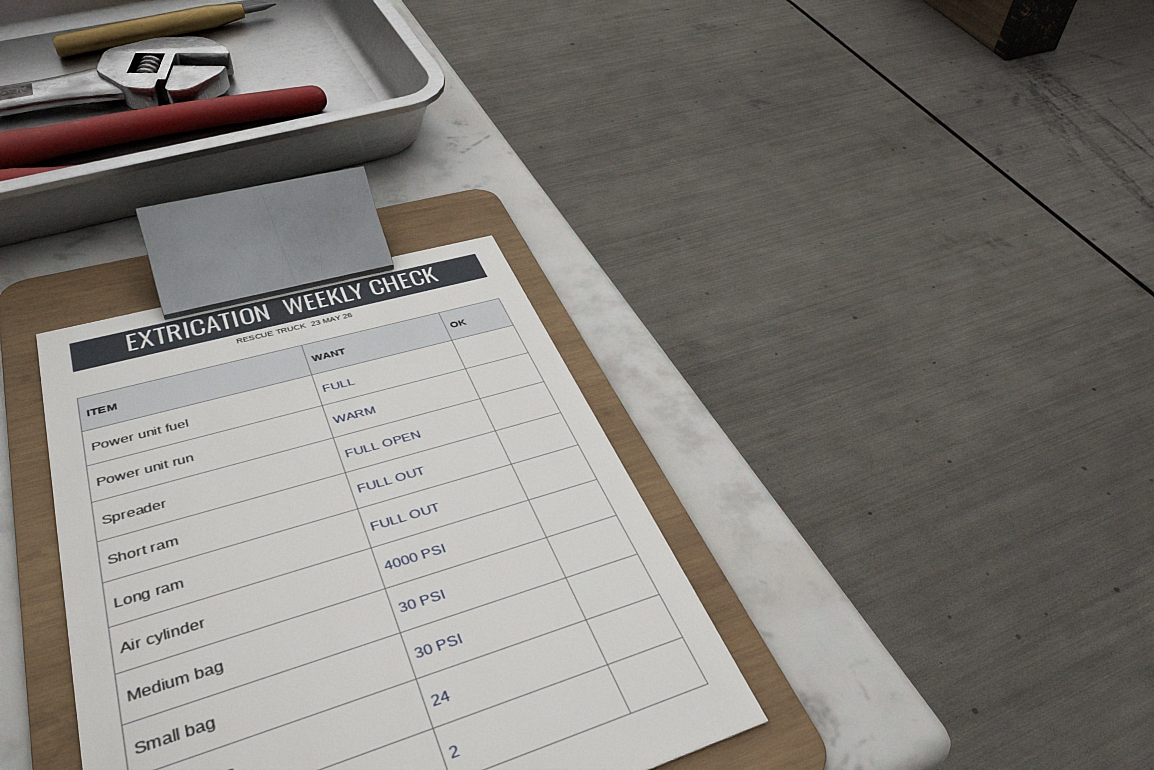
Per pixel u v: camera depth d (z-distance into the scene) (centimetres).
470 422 40.7
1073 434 143.5
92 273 45.5
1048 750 111.6
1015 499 135.1
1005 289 164.1
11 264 46.1
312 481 38.3
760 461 137.0
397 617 34.6
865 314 158.1
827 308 158.6
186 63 56.0
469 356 43.2
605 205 173.0
